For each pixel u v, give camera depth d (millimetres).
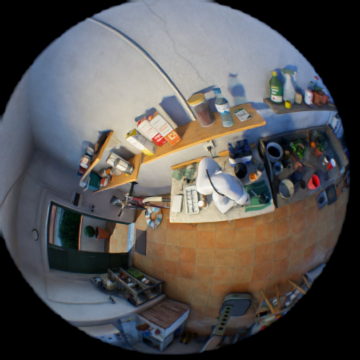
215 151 913
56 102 318
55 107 351
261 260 744
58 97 292
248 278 698
